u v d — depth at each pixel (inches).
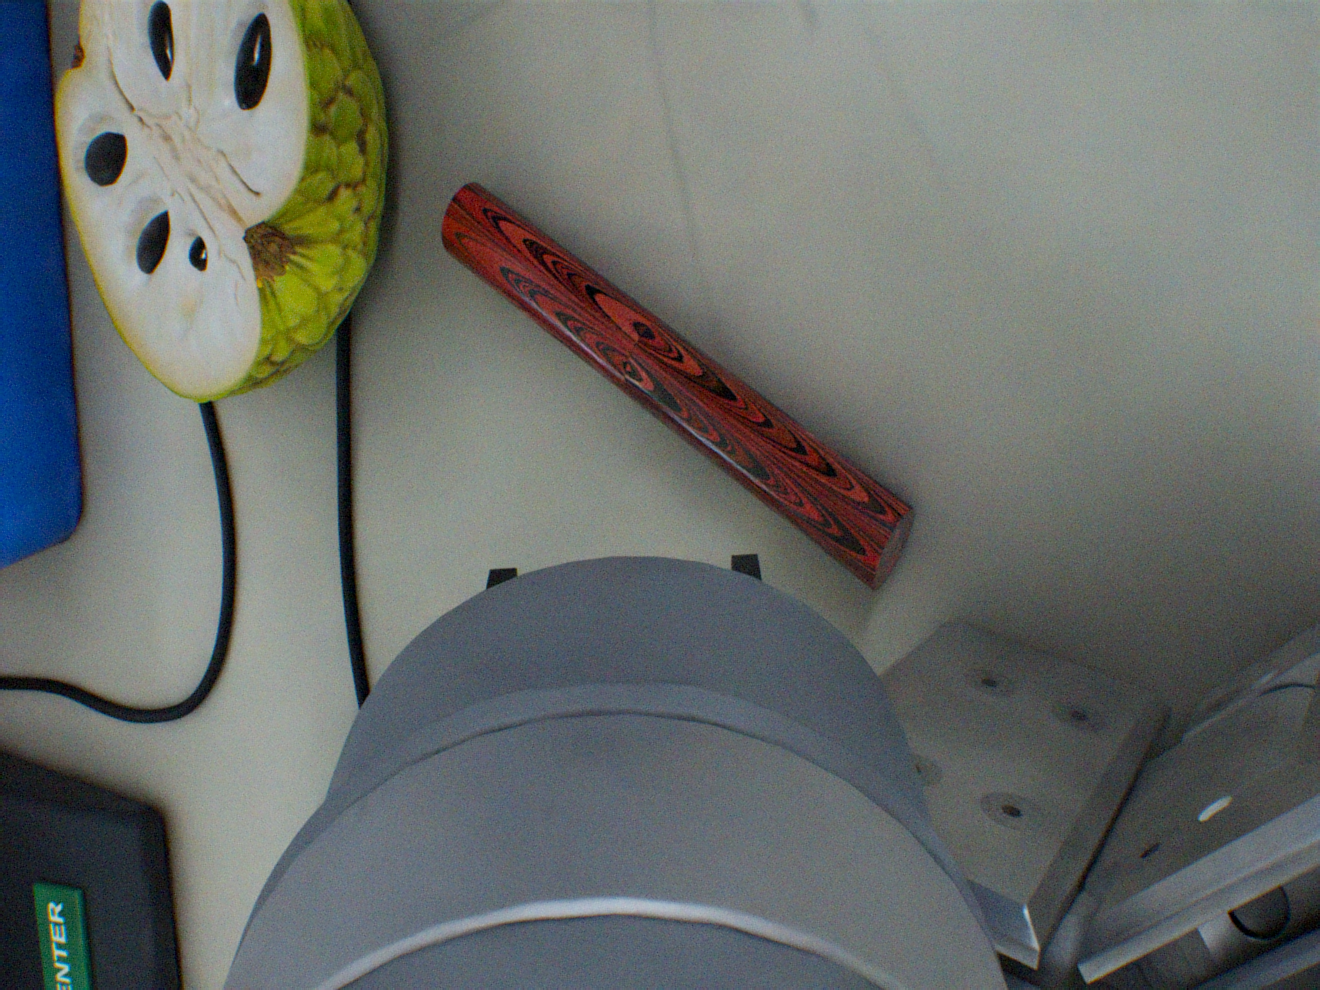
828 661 5.58
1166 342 9.08
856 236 10.33
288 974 3.47
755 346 11.03
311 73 10.91
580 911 3.22
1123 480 9.40
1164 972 6.76
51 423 16.80
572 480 12.44
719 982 3.03
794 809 3.70
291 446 14.82
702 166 11.07
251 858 16.51
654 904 3.23
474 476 13.20
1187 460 9.12
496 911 3.24
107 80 12.54
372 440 14.01
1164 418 9.16
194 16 11.64
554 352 12.33
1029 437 9.76
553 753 3.75
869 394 10.48
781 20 10.43
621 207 11.63
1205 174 8.77
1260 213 8.61
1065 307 9.45
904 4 9.82
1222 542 9.06
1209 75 8.66
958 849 7.10
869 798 4.05
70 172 13.12
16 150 15.96
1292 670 8.07
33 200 16.24
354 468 14.25
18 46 15.85
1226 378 8.89
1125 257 9.15
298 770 15.66
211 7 11.48
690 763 3.73
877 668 10.81
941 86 9.74
